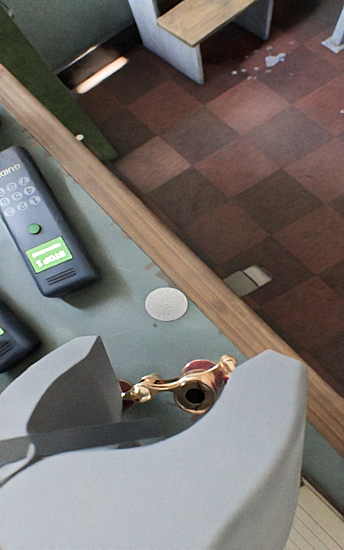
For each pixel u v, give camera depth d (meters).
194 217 1.182
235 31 1.272
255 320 0.227
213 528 0.066
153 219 0.255
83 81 1.371
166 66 1.308
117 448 0.100
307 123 1.155
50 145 0.285
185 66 1.230
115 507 0.072
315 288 1.061
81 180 0.273
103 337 0.246
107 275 0.253
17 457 0.088
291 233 1.104
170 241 0.249
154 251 0.250
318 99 1.162
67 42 1.206
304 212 1.107
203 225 1.170
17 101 0.300
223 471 0.078
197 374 0.192
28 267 0.247
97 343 0.157
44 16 1.086
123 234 0.256
